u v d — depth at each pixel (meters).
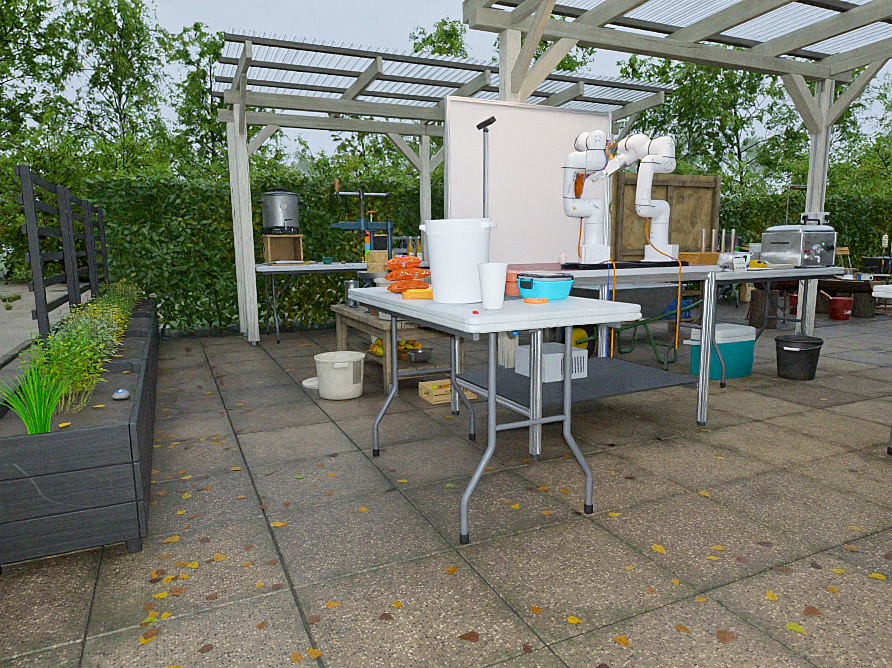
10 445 1.665
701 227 5.616
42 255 2.901
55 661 1.375
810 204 4.788
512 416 3.260
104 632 1.476
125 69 19.491
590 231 2.641
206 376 4.351
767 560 1.769
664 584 1.652
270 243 6.110
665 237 2.809
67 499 1.742
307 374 4.375
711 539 1.897
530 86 3.554
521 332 6.276
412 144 28.087
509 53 3.465
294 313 6.616
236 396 3.767
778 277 3.887
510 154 3.274
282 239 6.154
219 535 1.962
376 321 3.737
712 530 1.955
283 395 3.777
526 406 2.624
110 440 1.768
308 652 1.391
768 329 6.272
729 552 1.817
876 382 3.923
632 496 2.222
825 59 4.806
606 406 3.433
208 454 2.725
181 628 1.487
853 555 1.792
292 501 2.216
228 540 1.928
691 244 5.593
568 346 1.948
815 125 4.649
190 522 2.057
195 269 6.113
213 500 2.232
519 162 3.305
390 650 1.398
